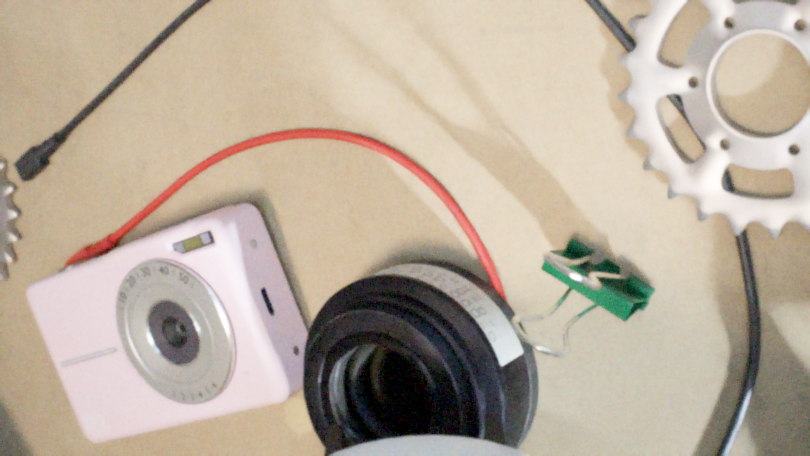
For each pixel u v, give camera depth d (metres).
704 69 0.281
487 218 0.325
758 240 0.286
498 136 0.319
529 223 0.319
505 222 0.323
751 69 0.280
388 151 0.335
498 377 0.304
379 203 0.343
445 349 0.304
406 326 0.305
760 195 0.284
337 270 0.356
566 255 0.304
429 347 0.303
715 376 0.299
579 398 0.321
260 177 0.365
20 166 0.416
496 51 0.315
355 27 0.337
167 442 0.410
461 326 0.307
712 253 0.293
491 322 0.312
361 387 0.330
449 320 0.309
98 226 0.408
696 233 0.294
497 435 0.284
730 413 0.298
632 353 0.310
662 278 0.302
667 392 0.307
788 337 0.287
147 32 0.379
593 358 0.316
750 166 0.280
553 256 0.282
